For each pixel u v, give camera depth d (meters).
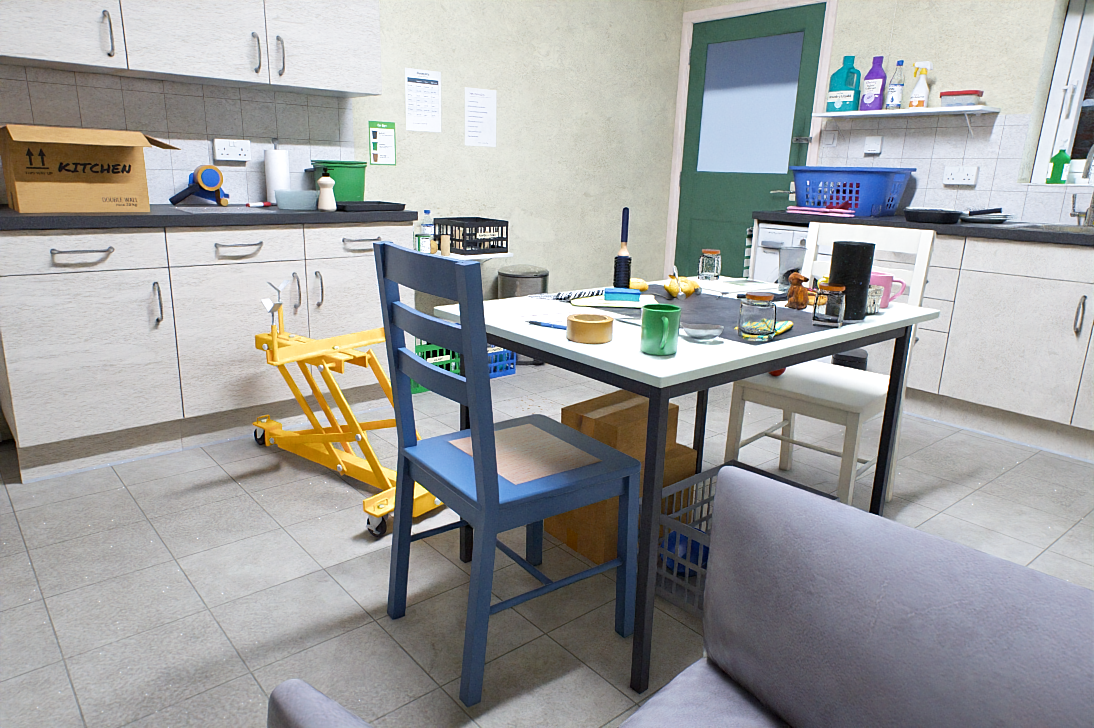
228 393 2.884
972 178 3.651
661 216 5.151
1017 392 3.151
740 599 0.964
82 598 1.930
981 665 0.738
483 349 1.394
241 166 3.284
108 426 2.640
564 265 4.660
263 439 2.934
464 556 2.126
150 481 2.610
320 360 2.536
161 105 3.041
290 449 2.804
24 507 2.406
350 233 3.067
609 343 1.615
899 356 2.146
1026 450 3.160
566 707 1.584
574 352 1.550
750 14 4.505
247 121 3.262
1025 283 3.073
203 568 2.075
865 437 3.247
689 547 1.890
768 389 2.372
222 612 1.880
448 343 1.457
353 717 0.562
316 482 2.633
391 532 2.295
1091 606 0.738
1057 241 2.953
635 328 1.772
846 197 3.788
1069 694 0.691
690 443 3.109
